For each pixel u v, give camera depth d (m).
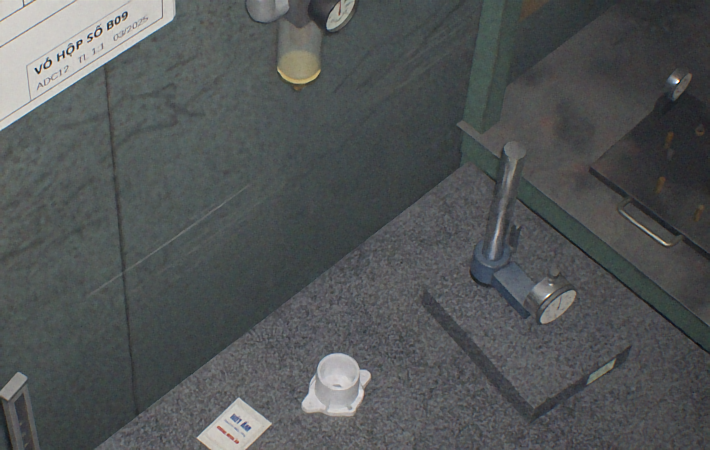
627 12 2.251
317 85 1.857
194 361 2.089
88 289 1.784
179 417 1.884
